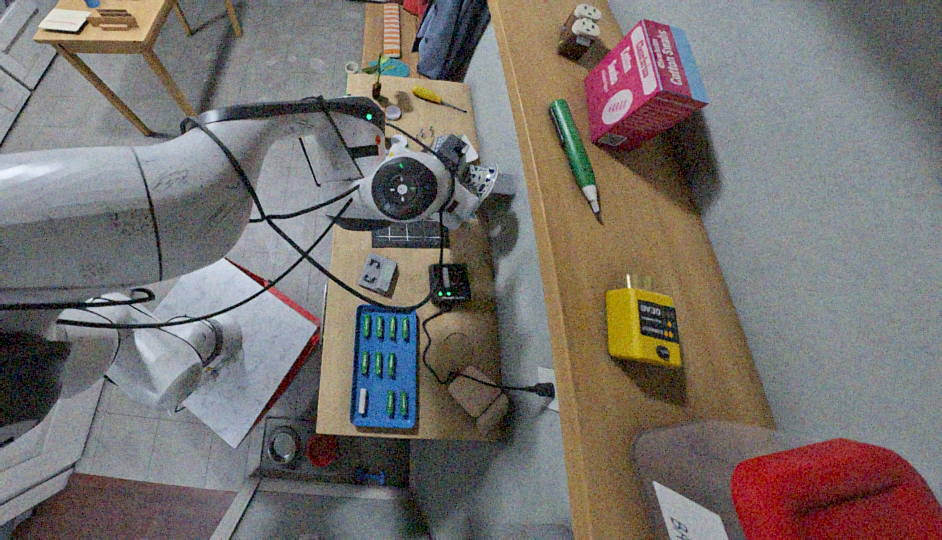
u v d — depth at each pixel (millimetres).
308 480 1266
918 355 152
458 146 432
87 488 1220
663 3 318
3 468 940
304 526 982
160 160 183
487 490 637
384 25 1660
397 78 936
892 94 166
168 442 1299
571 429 212
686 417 210
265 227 1692
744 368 223
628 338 209
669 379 219
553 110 304
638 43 260
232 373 737
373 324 666
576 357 225
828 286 189
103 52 1273
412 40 1636
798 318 203
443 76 1012
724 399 215
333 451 1272
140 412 1338
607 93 290
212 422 696
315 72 2133
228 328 721
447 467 883
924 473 146
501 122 717
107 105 1991
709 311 240
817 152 198
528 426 521
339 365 634
